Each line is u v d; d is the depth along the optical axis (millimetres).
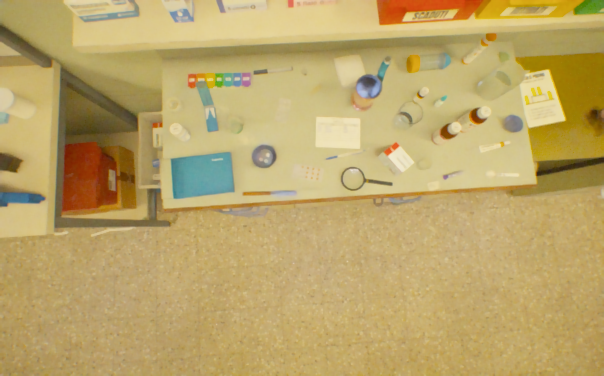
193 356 1718
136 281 1765
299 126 982
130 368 1702
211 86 967
